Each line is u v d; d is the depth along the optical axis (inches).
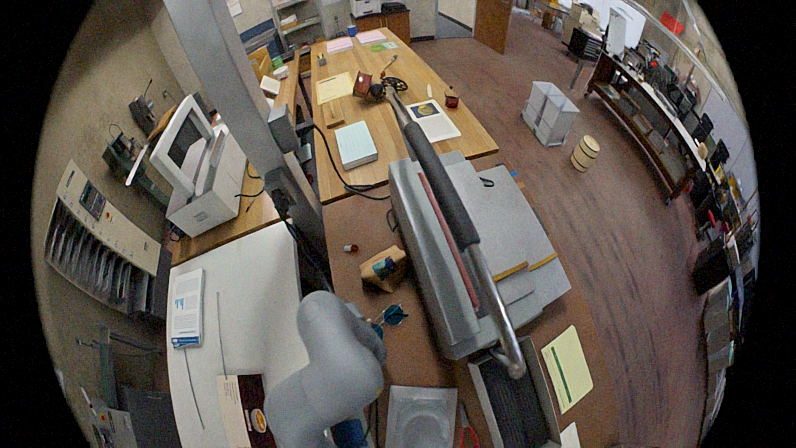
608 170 74.18
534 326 21.09
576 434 13.72
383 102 41.23
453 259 15.51
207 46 9.32
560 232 63.10
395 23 108.57
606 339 44.63
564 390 16.74
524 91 102.58
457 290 14.46
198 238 30.19
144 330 48.90
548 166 76.24
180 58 78.51
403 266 24.16
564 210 66.70
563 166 75.98
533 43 148.31
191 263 27.99
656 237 55.61
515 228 23.64
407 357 21.21
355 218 29.30
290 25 93.06
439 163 11.20
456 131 35.69
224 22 9.30
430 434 11.05
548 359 18.86
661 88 58.26
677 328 34.45
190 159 29.51
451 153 22.78
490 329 14.77
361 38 60.61
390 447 16.46
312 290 61.35
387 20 105.80
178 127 21.51
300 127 20.18
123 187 49.52
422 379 20.03
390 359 21.23
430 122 37.14
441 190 10.45
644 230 58.33
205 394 18.48
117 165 40.30
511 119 90.18
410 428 13.43
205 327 23.06
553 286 20.10
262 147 18.59
